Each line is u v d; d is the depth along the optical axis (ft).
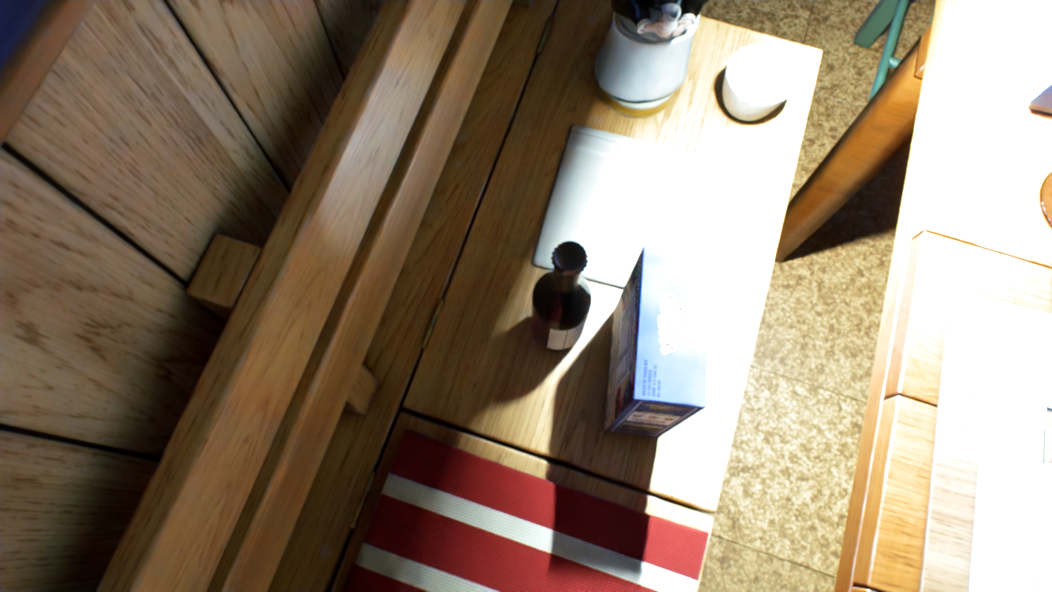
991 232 1.800
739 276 2.766
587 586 2.283
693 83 3.049
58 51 0.870
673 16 2.502
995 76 1.953
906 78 2.719
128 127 1.062
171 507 1.212
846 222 4.509
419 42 1.680
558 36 3.115
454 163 2.904
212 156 1.299
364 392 2.443
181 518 1.247
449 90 2.058
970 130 1.896
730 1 5.054
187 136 1.208
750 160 2.932
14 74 0.823
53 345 1.050
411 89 1.729
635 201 2.847
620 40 2.638
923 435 1.631
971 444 1.613
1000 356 1.674
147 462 1.417
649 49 2.619
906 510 1.577
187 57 1.144
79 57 0.932
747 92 2.992
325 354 1.744
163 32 1.072
